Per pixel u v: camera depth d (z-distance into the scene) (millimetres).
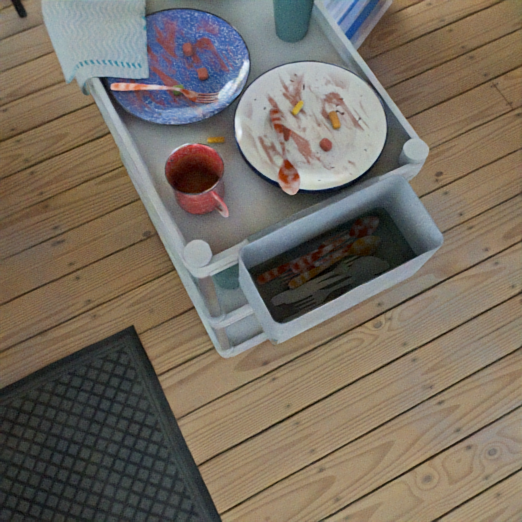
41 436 1587
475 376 1650
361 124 946
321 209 858
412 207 896
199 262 842
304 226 890
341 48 1015
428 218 864
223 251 862
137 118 974
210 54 1016
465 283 1750
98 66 978
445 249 1789
